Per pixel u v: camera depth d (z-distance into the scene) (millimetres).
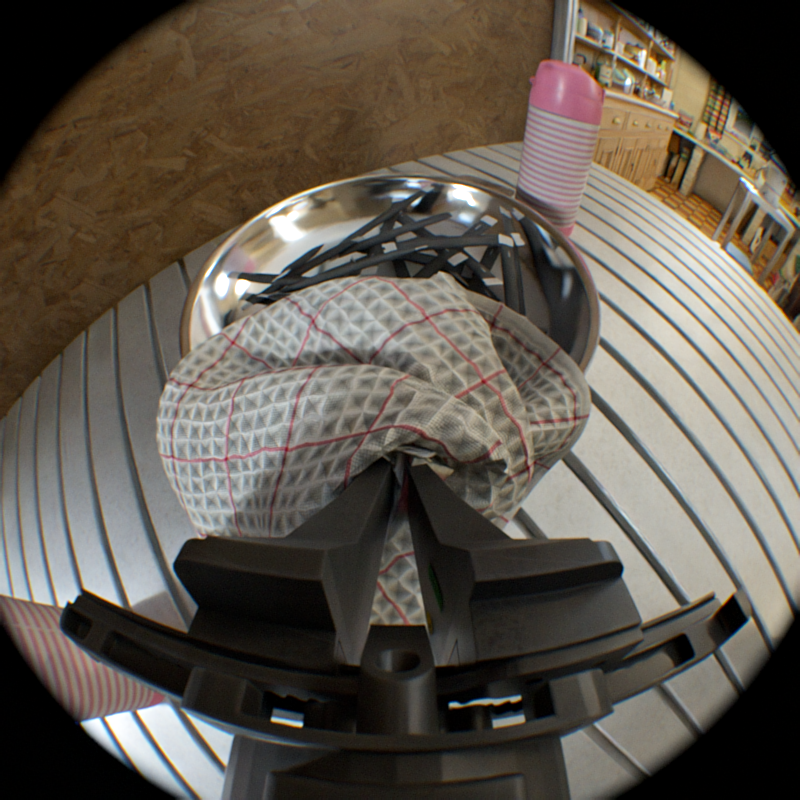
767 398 202
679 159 2305
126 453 207
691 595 136
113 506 184
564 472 189
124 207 232
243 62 189
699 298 275
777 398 200
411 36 243
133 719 101
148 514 194
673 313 255
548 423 145
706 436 191
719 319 254
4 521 163
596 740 105
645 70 1049
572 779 84
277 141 292
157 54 125
